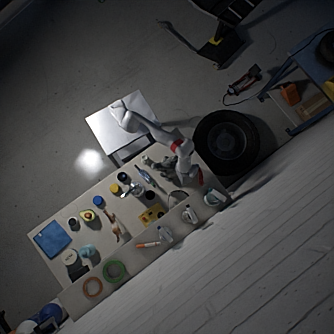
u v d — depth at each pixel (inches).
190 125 126.12
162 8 135.27
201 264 34.74
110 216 79.14
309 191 31.71
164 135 60.68
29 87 127.85
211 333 17.75
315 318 12.68
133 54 131.22
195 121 126.46
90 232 83.52
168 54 131.49
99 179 121.62
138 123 62.69
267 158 119.49
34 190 120.43
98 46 131.60
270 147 125.05
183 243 61.06
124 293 54.02
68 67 129.70
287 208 31.50
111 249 82.83
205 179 86.59
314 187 31.81
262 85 129.71
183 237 67.66
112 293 65.45
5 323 110.63
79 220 84.03
